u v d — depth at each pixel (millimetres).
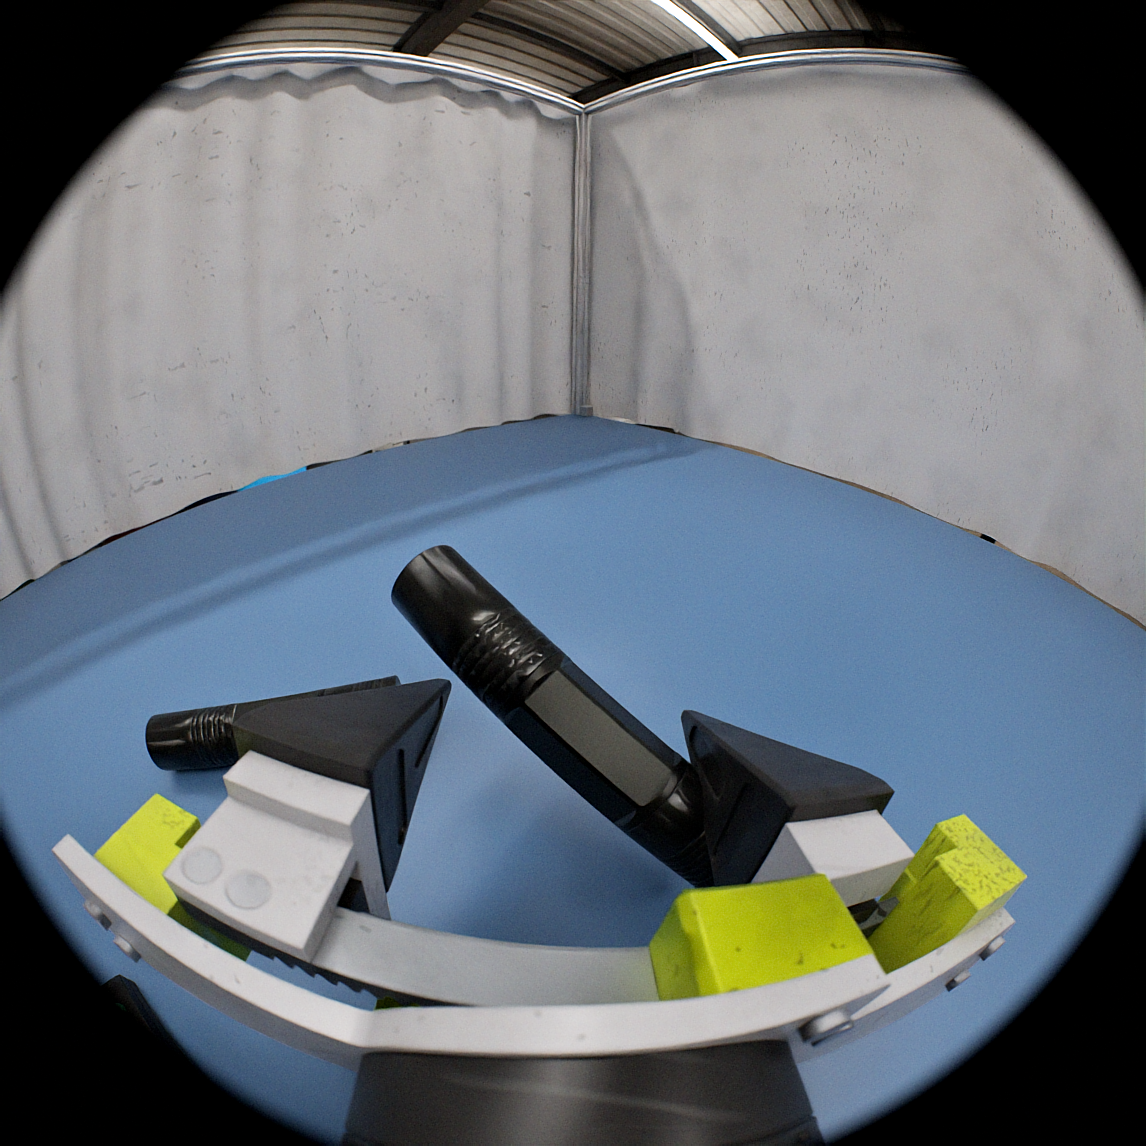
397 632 211
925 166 218
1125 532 183
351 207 373
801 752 82
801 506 384
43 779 72
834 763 74
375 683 146
